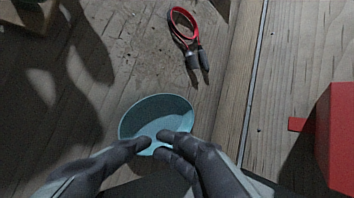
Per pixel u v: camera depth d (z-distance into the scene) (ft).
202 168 0.200
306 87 0.861
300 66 0.926
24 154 0.378
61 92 0.429
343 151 0.369
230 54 1.352
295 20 1.060
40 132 0.399
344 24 0.831
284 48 1.048
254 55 1.176
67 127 0.445
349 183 0.344
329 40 0.858
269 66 1.086
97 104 0.506
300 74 0.910
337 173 0.363
